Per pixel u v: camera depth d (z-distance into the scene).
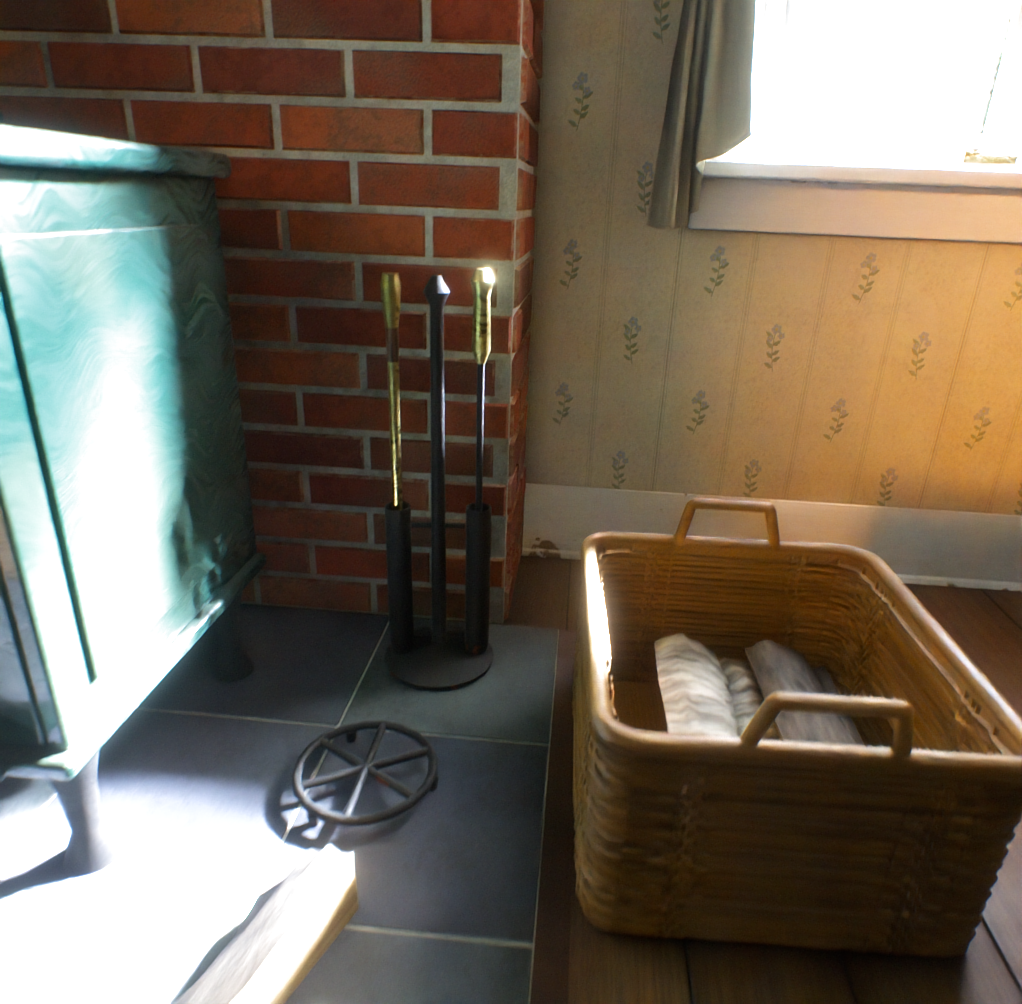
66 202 0.657
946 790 0.663
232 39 0.996
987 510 1.467
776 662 1.012
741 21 1.105
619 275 1.355
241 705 1.072
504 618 1.314
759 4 1.164
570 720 1.074
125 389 0.751
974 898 0.713
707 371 1.409
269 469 1.235
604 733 0.673
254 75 1.004
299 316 1.125
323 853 0.747
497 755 0.996
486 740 1.023
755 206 1.277
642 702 1.102
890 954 0.756
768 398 1.419
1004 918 0.800
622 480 1.508
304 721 1.046
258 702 1.080
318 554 1.283
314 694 1.102
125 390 0.751
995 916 0.802
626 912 0.739
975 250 1.289
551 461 1.505
